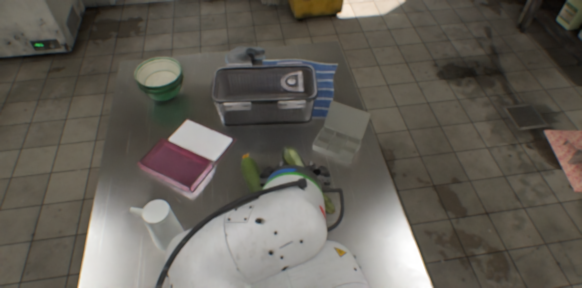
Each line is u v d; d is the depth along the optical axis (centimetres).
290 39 284.0
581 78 259.9
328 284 61.4
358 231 97.3
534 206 197.5
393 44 281.4
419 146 221.6
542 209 196.4
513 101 245.4
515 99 246.6
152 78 125.6
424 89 251.6
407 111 239.0
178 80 123.1
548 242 185.1
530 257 180.3
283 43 280.9
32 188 201.4
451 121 234.0
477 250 182.2
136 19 298.2
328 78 132.9
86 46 276.6
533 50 278.5
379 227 98.0
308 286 62.4
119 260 92.0
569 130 230.4
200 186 105.2
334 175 107.9
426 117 235.9
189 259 50.2
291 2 289.9
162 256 92.7
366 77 258.5
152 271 90.4
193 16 301.4
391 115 236.7
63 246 181.5
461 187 204.3
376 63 267.7
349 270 63.8
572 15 258.3
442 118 235.5
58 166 210.4
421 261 92.5
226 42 281.0
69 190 200.9
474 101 245.1
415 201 198.7
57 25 249.8
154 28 291.0
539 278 174.1
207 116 121.6
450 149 220.4
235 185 105.5
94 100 242.4
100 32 287.2
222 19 299.3
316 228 48.4
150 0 315.3
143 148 113.3
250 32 289.0
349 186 105.7
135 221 98.4
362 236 96.4
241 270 49.4
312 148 113.9
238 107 109.5
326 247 67.3
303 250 48.7
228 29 291.1
